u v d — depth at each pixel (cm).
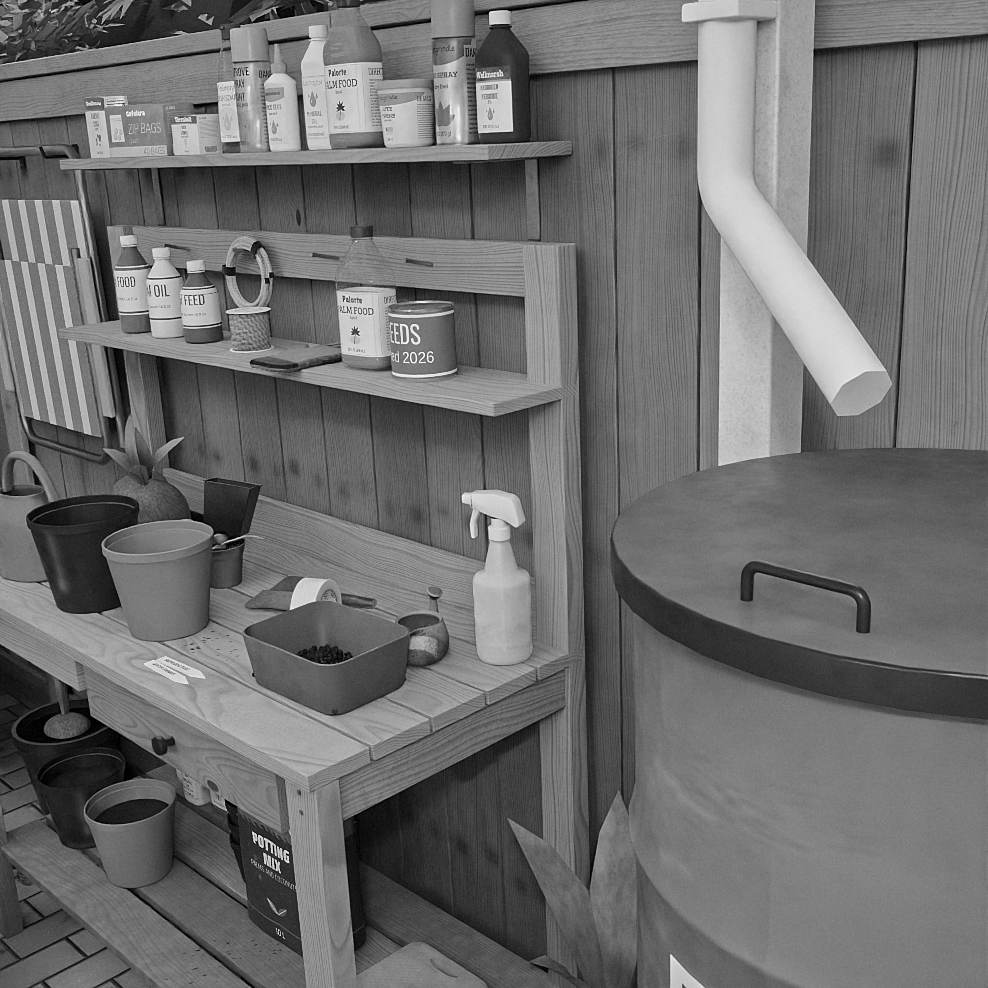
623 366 176.6
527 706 185.2
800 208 142.3
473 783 225.9
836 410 118.0
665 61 157.1
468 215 191.9
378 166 204.5
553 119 175.1
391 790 167.7
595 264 175.9
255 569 231.8
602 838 182.4
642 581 100.5
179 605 197.9
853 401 117.7
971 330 138.9
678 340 168.5
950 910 88.8
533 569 200.7
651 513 117.9
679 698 101.3
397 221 204.3
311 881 163.0
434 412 209.0
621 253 172.0
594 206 173.5
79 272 270.2
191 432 269.1
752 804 95.8
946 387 142.6
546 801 200.9
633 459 179.4
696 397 168.7
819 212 149.0
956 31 130.4
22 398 311.4
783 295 123.0
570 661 189.4
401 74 192.3
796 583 98.4
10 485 233.9
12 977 252.9
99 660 193.4
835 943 93.8
